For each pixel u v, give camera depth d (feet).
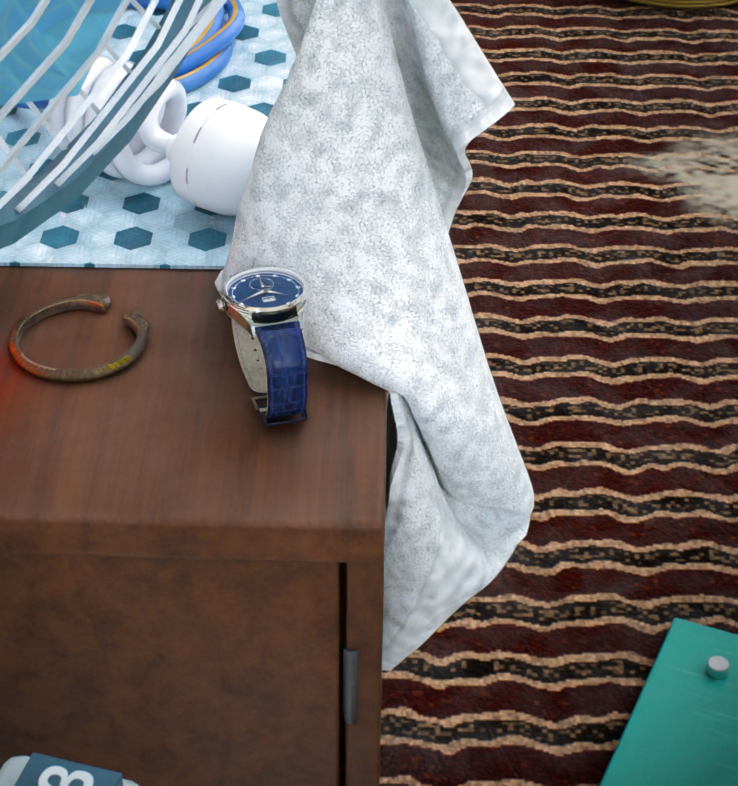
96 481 2.861
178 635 2.950
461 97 2.990
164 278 3.349
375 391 3.057
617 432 5.761
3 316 3.248
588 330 6.237
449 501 3.410
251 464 2.896
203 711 3.039
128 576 2.889
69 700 3.039
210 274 3.360
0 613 2.942
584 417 5.828
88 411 3.013
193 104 3.901
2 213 1.248
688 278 6.505
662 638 4.983
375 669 2.982
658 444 5.708
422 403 3.054
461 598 3.357
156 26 1.545
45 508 2.806
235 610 2.917
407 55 3.116
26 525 2.800
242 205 3.101
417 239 3.042
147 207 3.543
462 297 3.131
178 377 3.092
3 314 3.253
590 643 4.971
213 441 2.946
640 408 5.865
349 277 3.026
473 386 3.139
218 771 3.114
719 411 5.847
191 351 3.156
